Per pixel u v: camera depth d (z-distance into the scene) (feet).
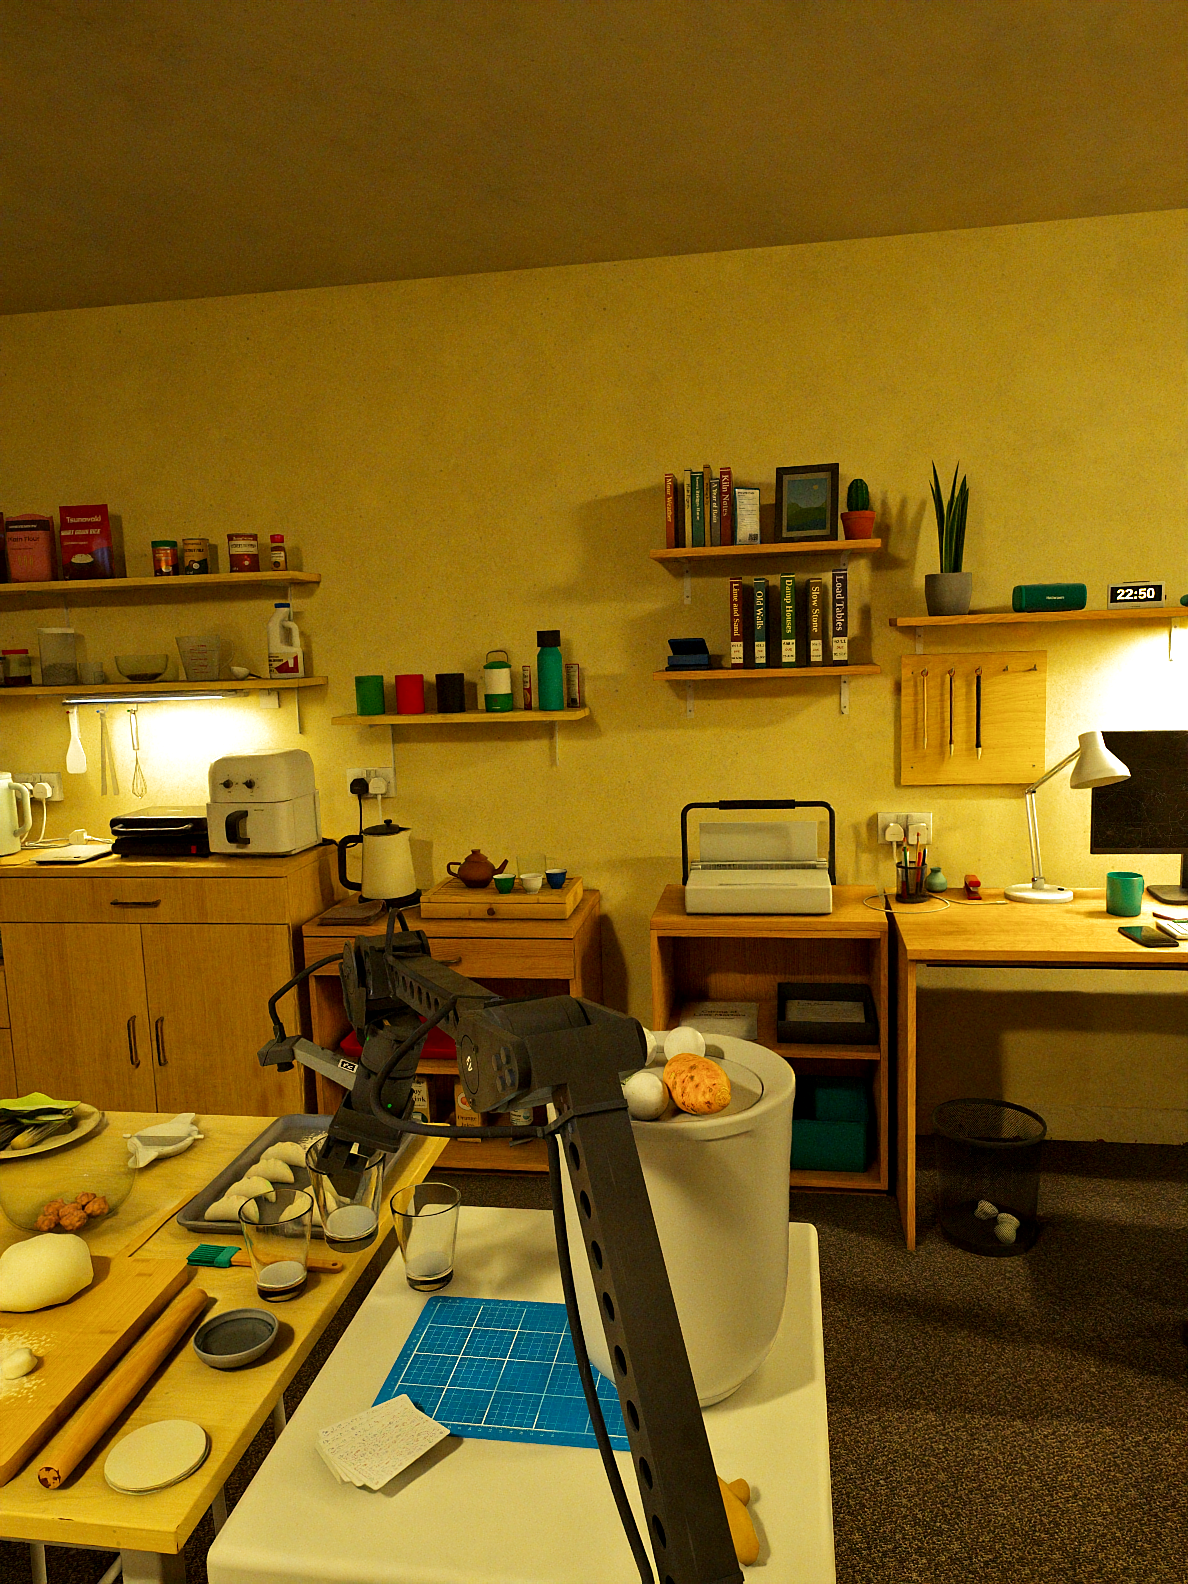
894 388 10.040
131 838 10.749
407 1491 3.342
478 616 10.933
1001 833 10.424
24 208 8.603
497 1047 2.251
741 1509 3.132
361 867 11.490
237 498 11.159
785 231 9.668
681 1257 3.408
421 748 11.212
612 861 11.057
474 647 10.982
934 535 10.157
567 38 6.424
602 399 10.461
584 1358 2.094
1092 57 6.869
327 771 11.405
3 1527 3.240
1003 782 10.305
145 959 10.410
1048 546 10.017
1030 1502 6.329
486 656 10.587
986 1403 7.135
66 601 11.590
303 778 10.619
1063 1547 6.018
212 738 11.557
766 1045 9.688
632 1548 1.977
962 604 9.705
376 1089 2.463
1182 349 9.629
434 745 11.186
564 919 9.981
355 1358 3.968
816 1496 3.267
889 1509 6.312
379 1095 2.449
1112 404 9.775
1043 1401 7.137
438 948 9.931
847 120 7.593
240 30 6.226
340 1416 3.675
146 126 7.325
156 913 10.327
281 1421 5.814
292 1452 3.520
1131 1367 7.431
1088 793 10.252
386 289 10.640
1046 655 10.093
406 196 8.615
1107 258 9.625
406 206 8.812
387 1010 3.804
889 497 10.174
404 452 10.827
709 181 8.534
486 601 10.900
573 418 10.527
